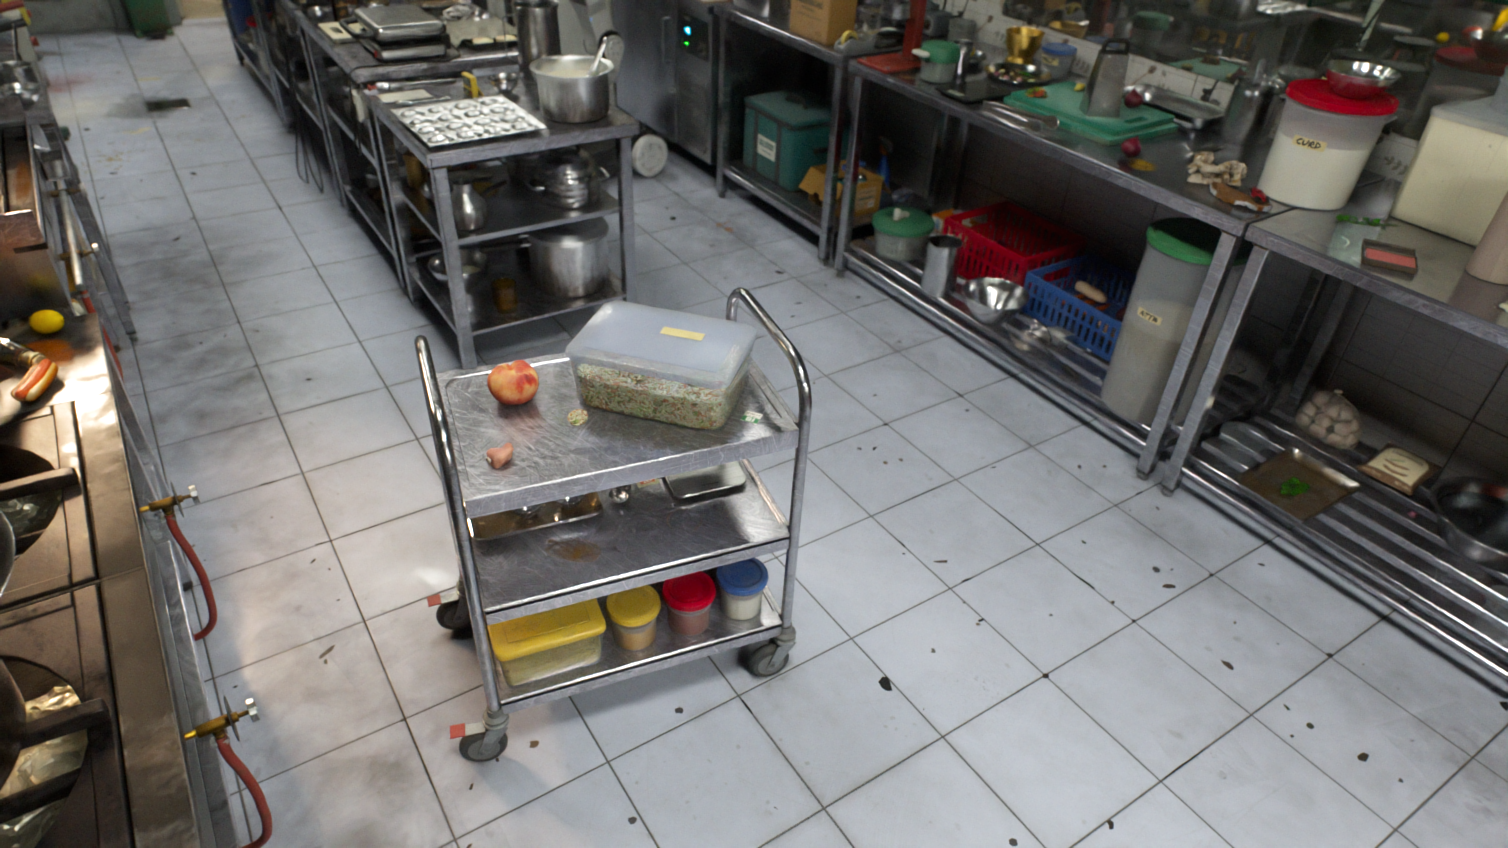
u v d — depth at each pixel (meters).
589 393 1.828
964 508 2.751
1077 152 2.722
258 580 2.397
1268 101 2.756
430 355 1.721
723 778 1.999
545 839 1.872
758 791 1.978
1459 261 2.218
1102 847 1.913
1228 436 2.867
